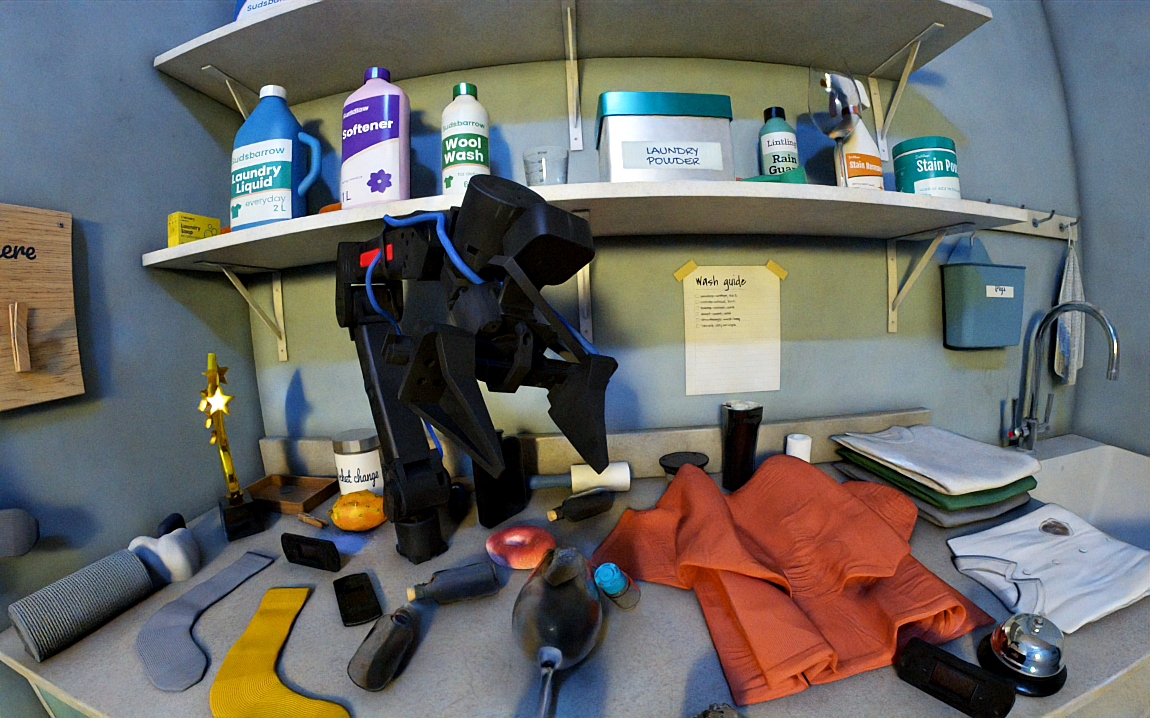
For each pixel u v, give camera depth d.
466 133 0.555
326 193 0.750
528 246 0.246
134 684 0.244
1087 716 0.282
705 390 0.780
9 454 0.294
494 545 0.525
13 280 0.297
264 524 0.598
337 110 0.725
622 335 0.773
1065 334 0.683
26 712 0.227
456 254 0.297
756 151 0.716
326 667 0.321
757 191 0.474
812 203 0.493
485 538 0.581
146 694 0.238
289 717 0.254
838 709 0.249
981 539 0.402
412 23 0.546
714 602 0.405
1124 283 0.589
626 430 0.786
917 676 0.246
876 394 0.772
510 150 0.731
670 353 0.775
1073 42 0.558
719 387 0.779
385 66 0.656
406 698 0.296
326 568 0.483
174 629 0.324
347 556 0.523
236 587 0.423
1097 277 0.664
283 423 0.820
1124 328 0.600
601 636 0.376
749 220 0.616
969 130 0.680
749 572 0.373
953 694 0.219
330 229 0.512
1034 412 0.687
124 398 0.483
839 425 0.751
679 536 0.473
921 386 0.766
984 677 0.198
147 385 0.529
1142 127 0.459
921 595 0.297
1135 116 0.468
